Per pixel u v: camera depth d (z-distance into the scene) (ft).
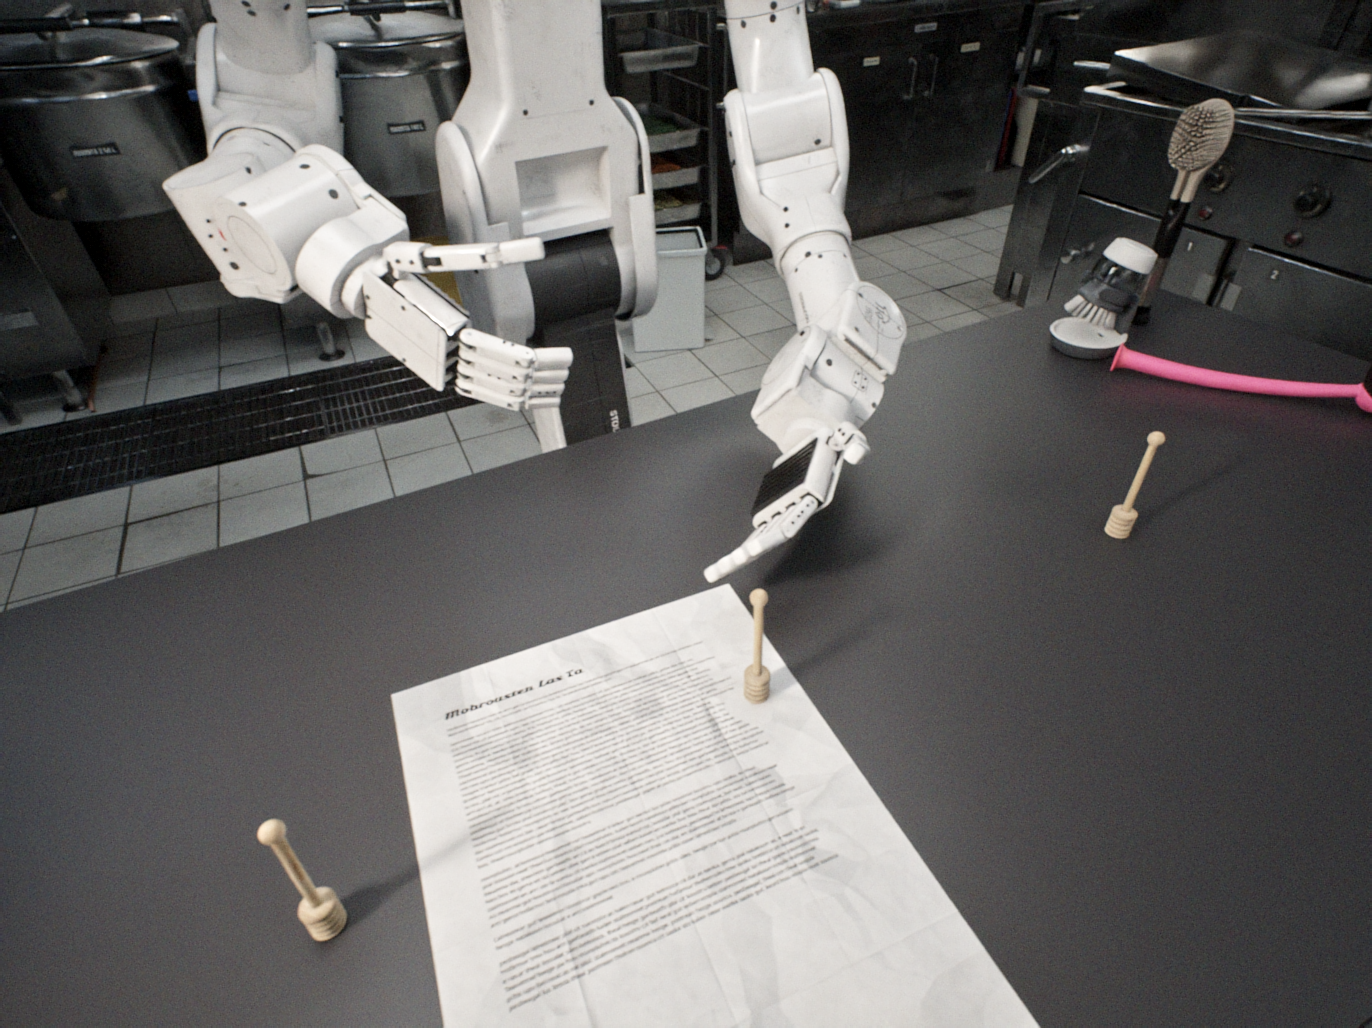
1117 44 7.727
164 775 1.881
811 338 2.422
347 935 1.576
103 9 8.640
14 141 6.966
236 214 1.965
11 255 7.476
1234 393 3.072
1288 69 5.368
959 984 1.470
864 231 11.843
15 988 1.534
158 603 2.344
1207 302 5.437
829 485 2.205
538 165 2.816
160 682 2.106
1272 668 2.024
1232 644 2.089
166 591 2.384
